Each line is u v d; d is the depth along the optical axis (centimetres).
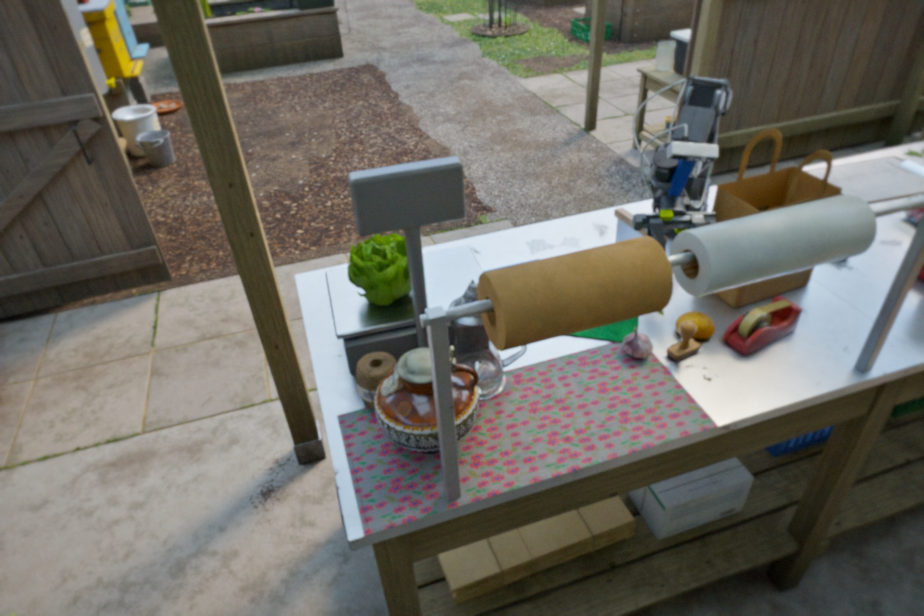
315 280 147.0
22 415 241.8
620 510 160.2
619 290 76.0
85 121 253.1
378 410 97.5
